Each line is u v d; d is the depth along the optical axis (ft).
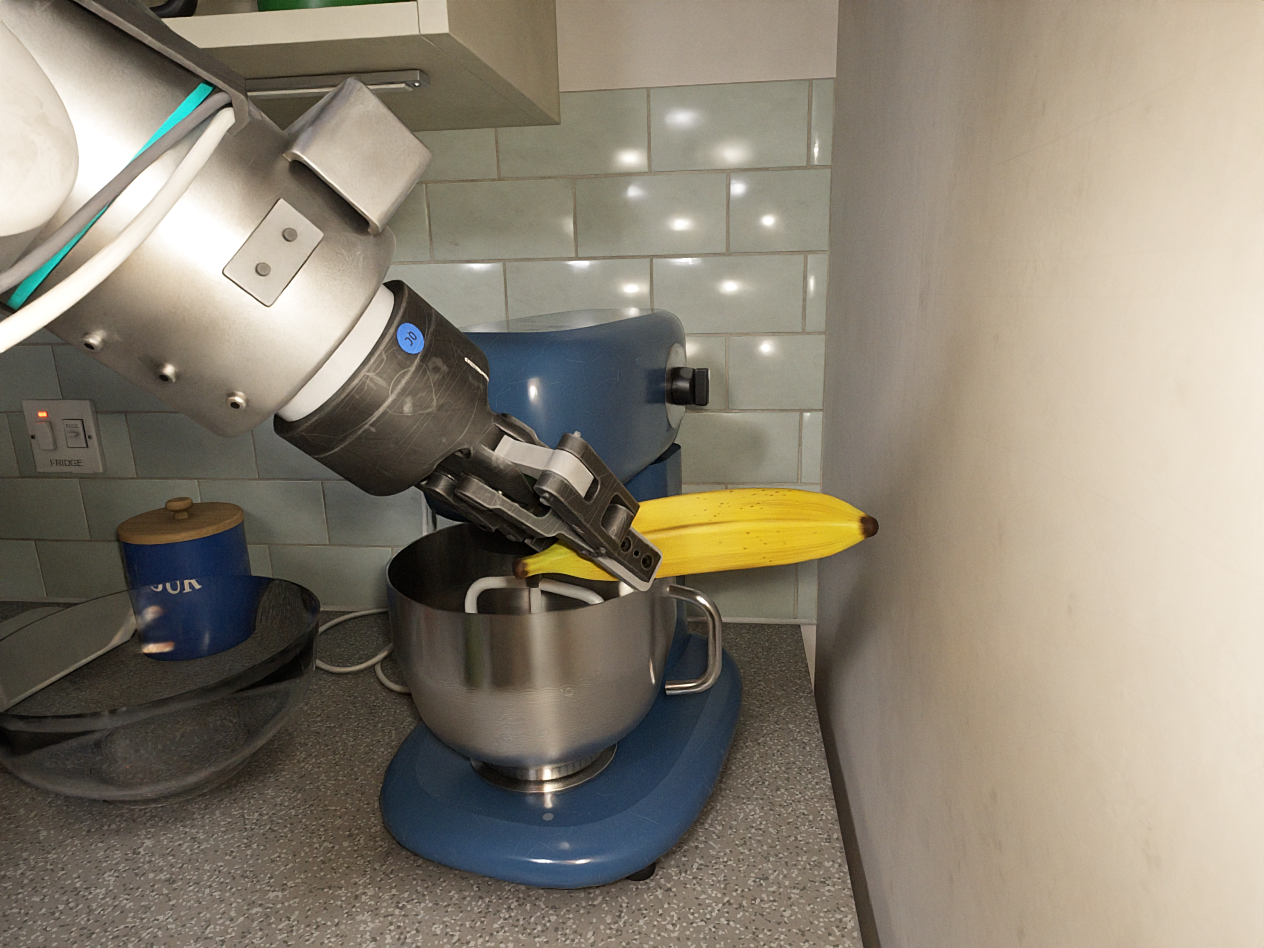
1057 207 0.774
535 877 1.608
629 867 1.634
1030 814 0.834
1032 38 0.841
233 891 1.672
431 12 1.512
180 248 0.736
